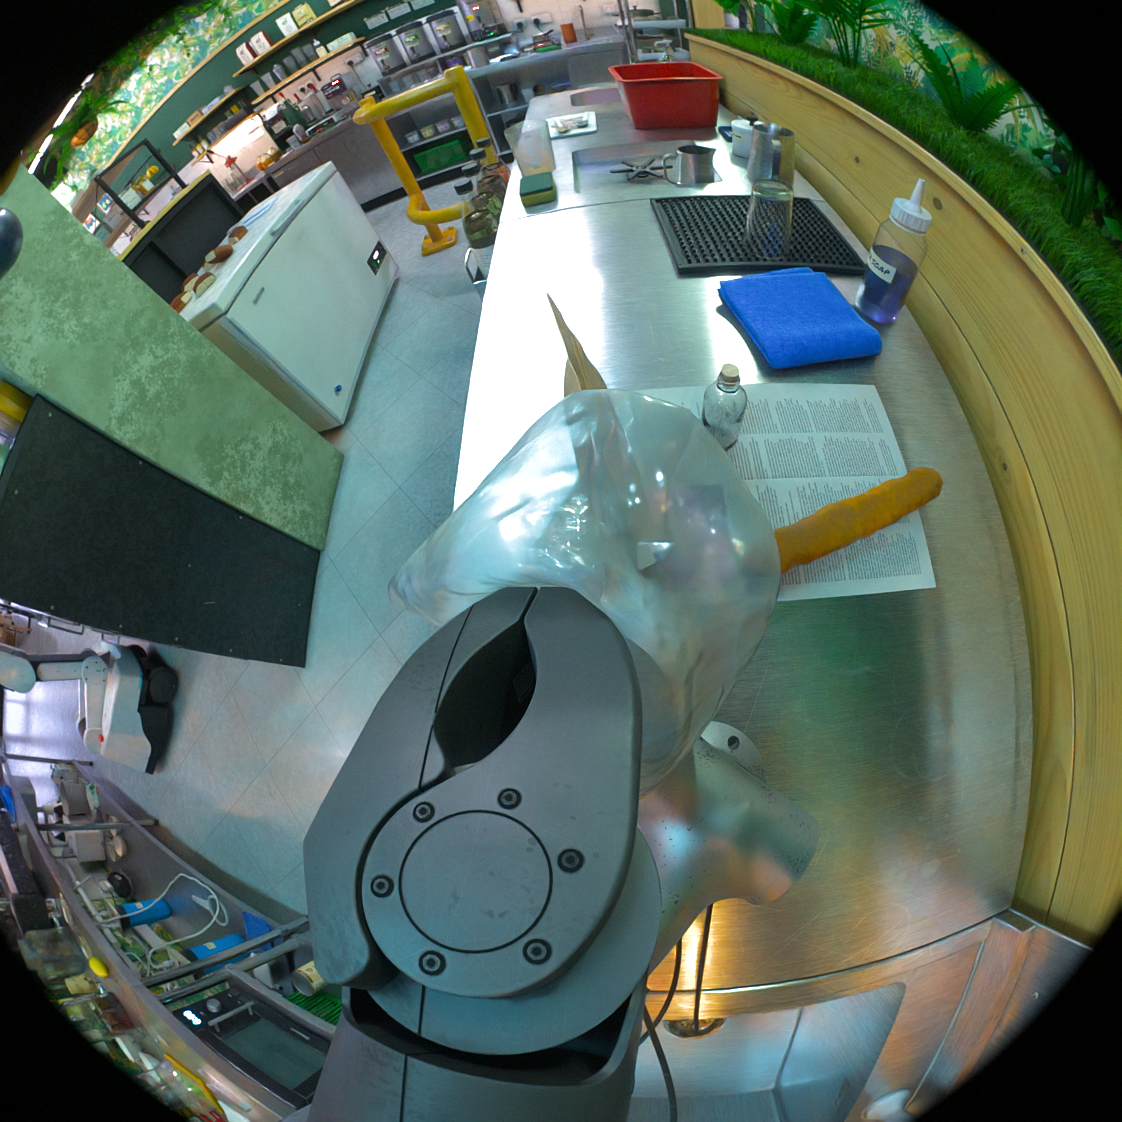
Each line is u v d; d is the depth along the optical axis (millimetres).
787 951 229
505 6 1291
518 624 124
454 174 2500
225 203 1323
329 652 1403
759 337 398
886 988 202
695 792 191
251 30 893
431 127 2111
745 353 416
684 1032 386
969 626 274
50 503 515
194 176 2104
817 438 367
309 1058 409
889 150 277
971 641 269
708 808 186
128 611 740
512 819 67
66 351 482
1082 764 143
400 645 1343
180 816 1354
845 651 306
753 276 431
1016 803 199
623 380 440
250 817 1272
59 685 2094
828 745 286
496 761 78
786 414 382
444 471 1516
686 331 443
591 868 57
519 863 59
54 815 1119
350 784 74
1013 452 270
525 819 67
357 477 1622
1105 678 138
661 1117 272
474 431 464
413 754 80
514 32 1519
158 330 752
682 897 164
